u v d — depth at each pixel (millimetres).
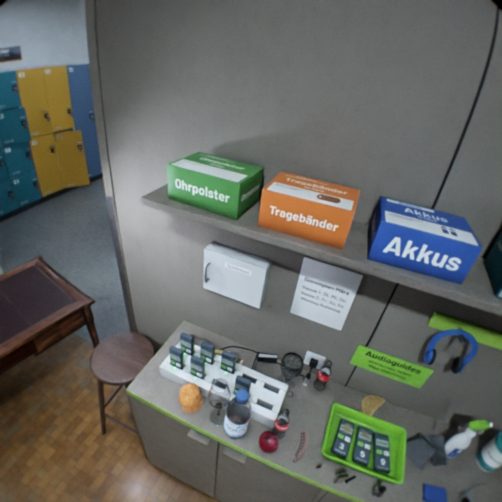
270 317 1306
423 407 1220
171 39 875
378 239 724
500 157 698
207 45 847
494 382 1021
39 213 4063
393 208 771
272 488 1168
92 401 2027
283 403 1243
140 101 1027
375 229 758
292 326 1281
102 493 1567
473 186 759
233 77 868
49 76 3699
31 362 2200
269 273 1179
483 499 924
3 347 1442
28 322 1599
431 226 707
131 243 1426
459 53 626
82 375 2181
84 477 1621
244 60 831
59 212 4135
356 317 1127
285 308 1245
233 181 809
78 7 4088
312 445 1107
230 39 815
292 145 904
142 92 1006
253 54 814
